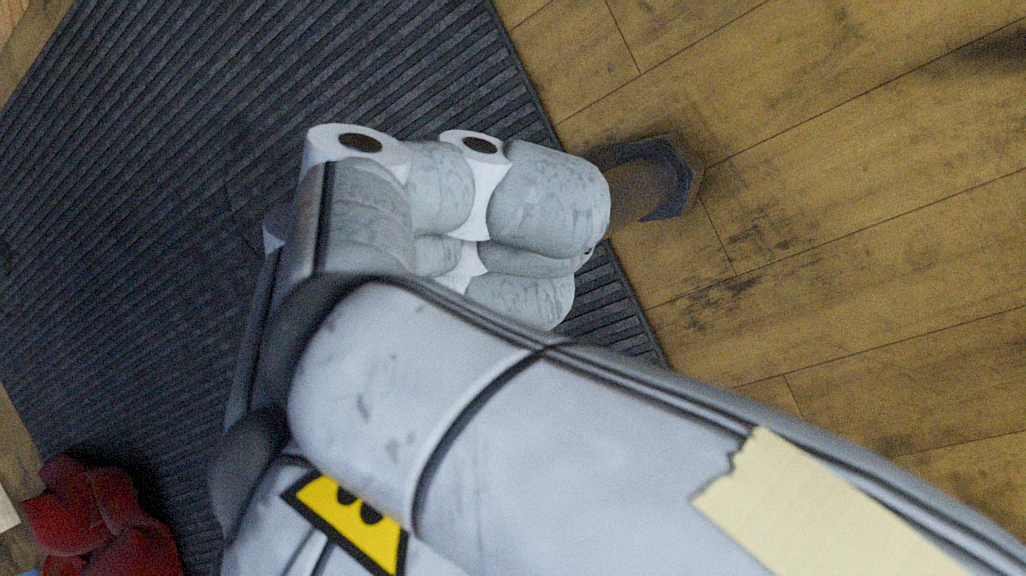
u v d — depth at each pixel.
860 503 0.063
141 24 0.428
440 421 0.071
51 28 0.482
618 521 0.065
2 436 0.737
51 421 0.656
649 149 0.286
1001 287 0.251
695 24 0.276
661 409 0.070
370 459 0.074
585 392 0.071
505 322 0.080
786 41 0.261
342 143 0.119
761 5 0.262
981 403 0.265
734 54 0.272
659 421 0.069
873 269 0.270
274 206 0.419
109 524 0.582
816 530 0.062
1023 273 0.246
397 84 0.348
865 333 0.279
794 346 0.294
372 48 0.350
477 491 0.069
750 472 0.065
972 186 0.246
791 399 0.302
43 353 0.625
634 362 0.077
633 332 0.326
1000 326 0.255
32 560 0.803
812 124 0.266
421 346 0.074
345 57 0.359
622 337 0.330
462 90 0.332
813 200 0.274
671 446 0.067
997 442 0.267
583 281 0.330
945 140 0.246
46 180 0.535
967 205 0.248
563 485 0.067
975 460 0.272
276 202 0.417
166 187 0.465
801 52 0.260
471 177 0.131
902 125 0.251
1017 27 0.226
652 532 0.064
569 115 0.313
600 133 0.308
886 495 0.065
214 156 0.432
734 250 0.295
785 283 0.289
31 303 0.606
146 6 0.423
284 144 0.400
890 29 0.244
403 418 0.072
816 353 0.291
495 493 0.069
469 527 0.070
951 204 0.251
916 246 0.261
